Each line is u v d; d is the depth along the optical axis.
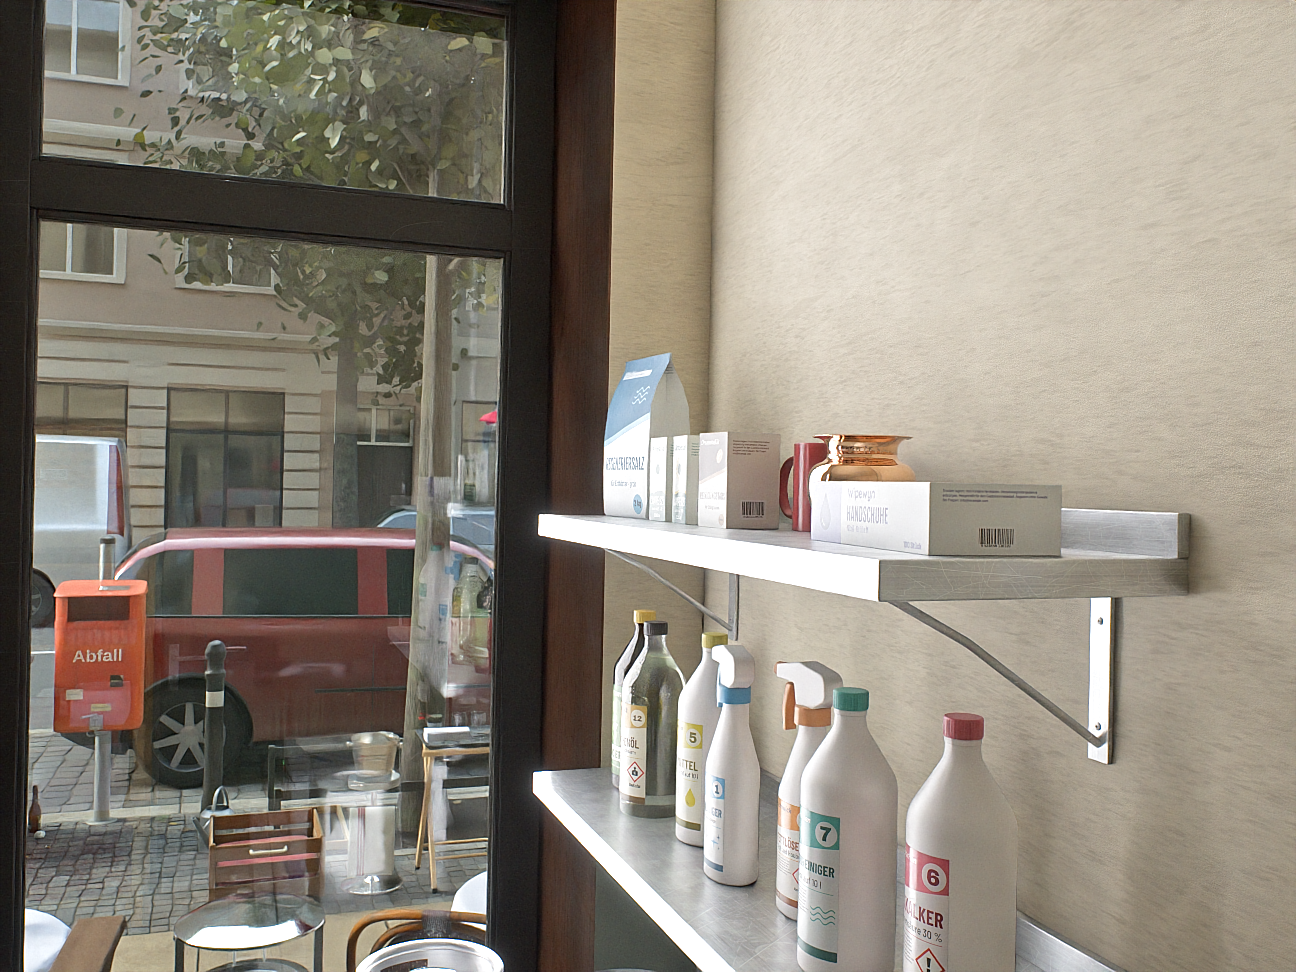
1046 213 1.050
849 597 1.371
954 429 1.177
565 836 1.894
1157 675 0.912
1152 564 0.870
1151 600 0.920
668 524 1.378
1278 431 0.811
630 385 1.633
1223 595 0.853
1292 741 0.795
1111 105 0.974
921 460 1.233
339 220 1.923
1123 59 0.962
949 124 1.197
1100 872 0.967
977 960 0.863
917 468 1.240
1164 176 0.916
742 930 1.091
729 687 1.230
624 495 1.601
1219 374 0.861
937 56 1.220
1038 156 1.062
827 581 0.856
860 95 1.371
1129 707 0.940
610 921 1.742
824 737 1.127
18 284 1.756
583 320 1.859
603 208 1.769
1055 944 0.999
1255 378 0.830
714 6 1.797
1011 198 1.098
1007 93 1.107
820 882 0.981
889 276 1.301
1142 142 0.940
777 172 1.579
